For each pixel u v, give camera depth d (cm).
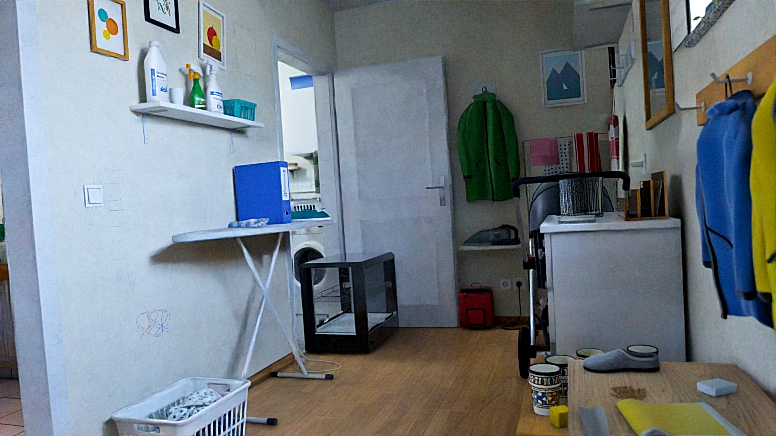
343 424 238.5
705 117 123.9
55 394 183.5
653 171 214.1
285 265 340.9
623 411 88.9
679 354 161.1
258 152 317.3
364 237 419.6
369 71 411.3
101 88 210.1
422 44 413.2
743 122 87.0
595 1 241.4
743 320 109.7
